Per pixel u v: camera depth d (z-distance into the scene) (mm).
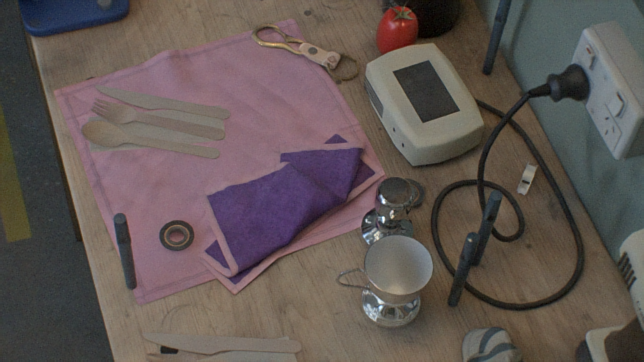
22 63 2508
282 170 1284
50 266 2233
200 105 1338
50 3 1401
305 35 1413
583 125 1254
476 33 1430
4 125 2413
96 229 1243
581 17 1198
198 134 1313
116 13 1398
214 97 1351
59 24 1383
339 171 1286
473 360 1150
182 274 1216
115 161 1292
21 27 2565
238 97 1353
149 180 1280
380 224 1231
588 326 1210
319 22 1426
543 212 1287
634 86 1086
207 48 1392
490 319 1208
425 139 1278
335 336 1187
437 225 1270
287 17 1428
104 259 1223
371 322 1199
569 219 1276
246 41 1401
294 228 1235
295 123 1336
